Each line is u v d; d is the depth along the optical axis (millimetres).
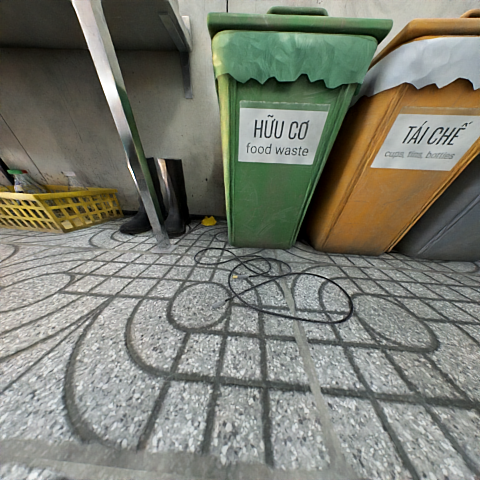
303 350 226
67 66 559
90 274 369
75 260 423
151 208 411
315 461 137
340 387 187
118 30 451
